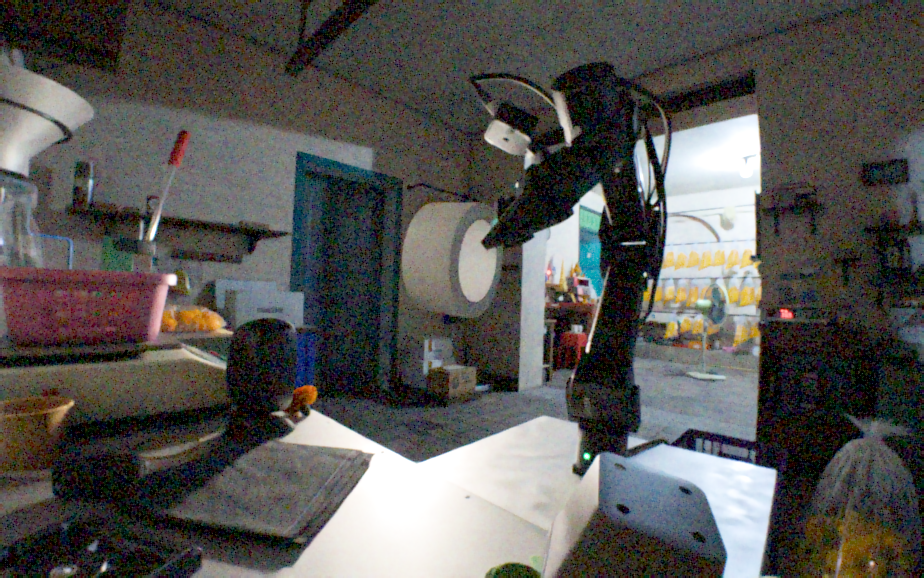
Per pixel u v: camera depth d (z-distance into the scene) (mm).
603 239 628
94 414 420
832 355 2126
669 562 138
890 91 2148
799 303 2501
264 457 393
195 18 2704
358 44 3058
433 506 323
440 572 242
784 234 2573
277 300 2636
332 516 301
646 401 3857
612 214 587
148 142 2543
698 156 5106
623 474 176
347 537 274
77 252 2291
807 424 2125
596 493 161
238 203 2970
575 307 5803
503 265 4352
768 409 2272
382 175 3897
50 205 2189
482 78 417
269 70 3103
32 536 211
